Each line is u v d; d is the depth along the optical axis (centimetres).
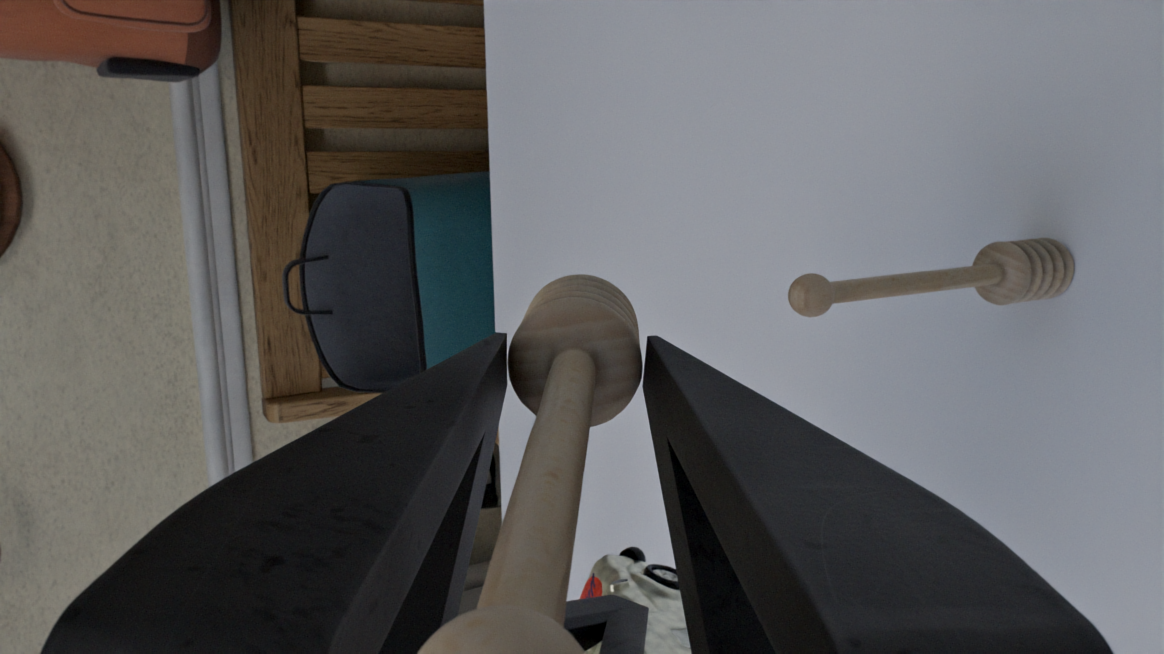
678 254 47.1
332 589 6.5
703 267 45.3
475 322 102.9
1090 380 28.2
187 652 5.9
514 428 68.7
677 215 46.8
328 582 6.6
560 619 6.2
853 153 35.7
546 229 60.3
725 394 10.6
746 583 8.2
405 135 128.9
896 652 6.0
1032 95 28.8
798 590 6.8
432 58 123.5
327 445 8.9
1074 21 27.4
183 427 121.0
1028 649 6.1
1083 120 27.5
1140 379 26.8
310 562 6.8
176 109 111.5
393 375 113.2
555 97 57.2
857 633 6.2
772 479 8.5
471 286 101.9
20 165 106.4
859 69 35.0
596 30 51.9
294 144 115.9
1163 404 26.3
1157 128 25.6
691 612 10.7
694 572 10.5
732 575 10.5
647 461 52.1
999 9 29.5
